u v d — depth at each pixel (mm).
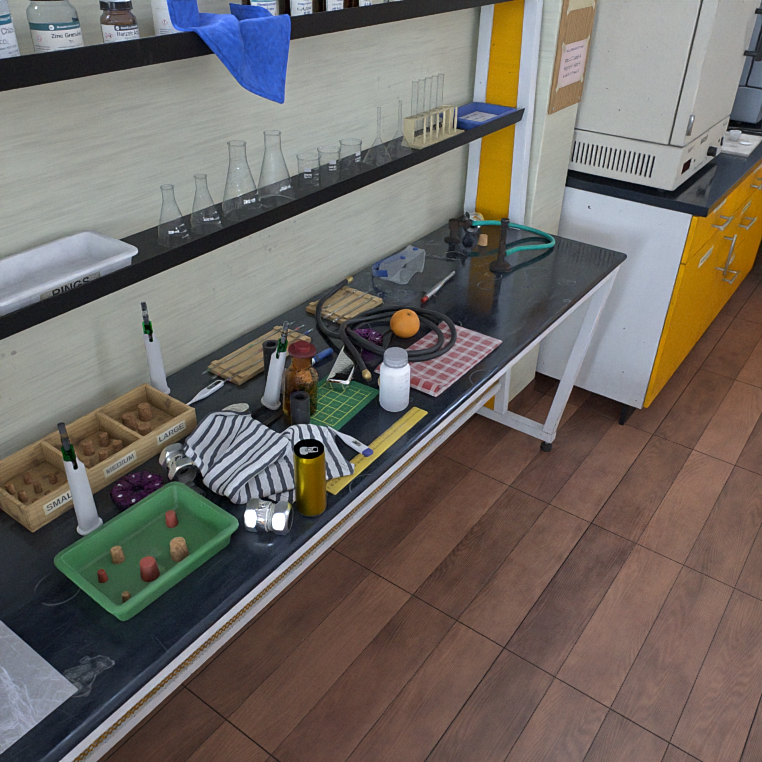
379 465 1386
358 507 2130
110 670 1011
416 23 1969
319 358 1683
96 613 1091
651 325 2618
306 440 1233
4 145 1194
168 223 1469
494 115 2231
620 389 2806
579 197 2570
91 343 1464
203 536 1220
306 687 1898
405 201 2221
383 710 1848
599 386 2855
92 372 1490
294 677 1921
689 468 2660
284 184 1679
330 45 1730
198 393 1557
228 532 1172
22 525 1239
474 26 2204
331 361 1693
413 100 2077
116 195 1396
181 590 1130
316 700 1867
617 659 1984
